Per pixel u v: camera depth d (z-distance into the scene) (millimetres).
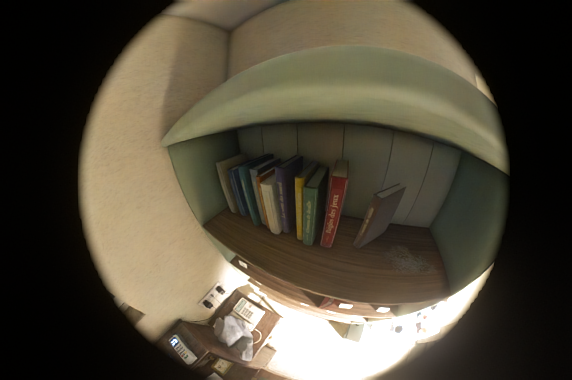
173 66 157
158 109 191
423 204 273
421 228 291
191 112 83
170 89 199
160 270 207
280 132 410
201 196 385
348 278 220
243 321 365
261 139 457
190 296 299
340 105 63
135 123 128
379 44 142
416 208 293
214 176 433
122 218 109
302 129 373
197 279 373
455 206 155
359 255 275
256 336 318
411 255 217
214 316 381
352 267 246
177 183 327
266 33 235
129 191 145
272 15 172
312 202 254
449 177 187
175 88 214
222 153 451
